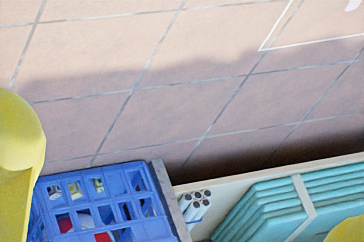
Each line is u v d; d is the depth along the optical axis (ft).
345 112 9.392
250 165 9.750
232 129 8.834
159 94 7.756
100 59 6.978
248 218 9.332
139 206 8.463
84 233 8.164
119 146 8.336
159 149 8.670
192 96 7.985
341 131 9.789
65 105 7.390
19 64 6.676
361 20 7.833
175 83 7.688
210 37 7.243
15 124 0.544
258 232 9.184
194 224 9.087
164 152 8.763
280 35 7.588
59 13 6.304
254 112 8.675
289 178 9.310
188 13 6.844
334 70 8.480
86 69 7.033
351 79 8.770
